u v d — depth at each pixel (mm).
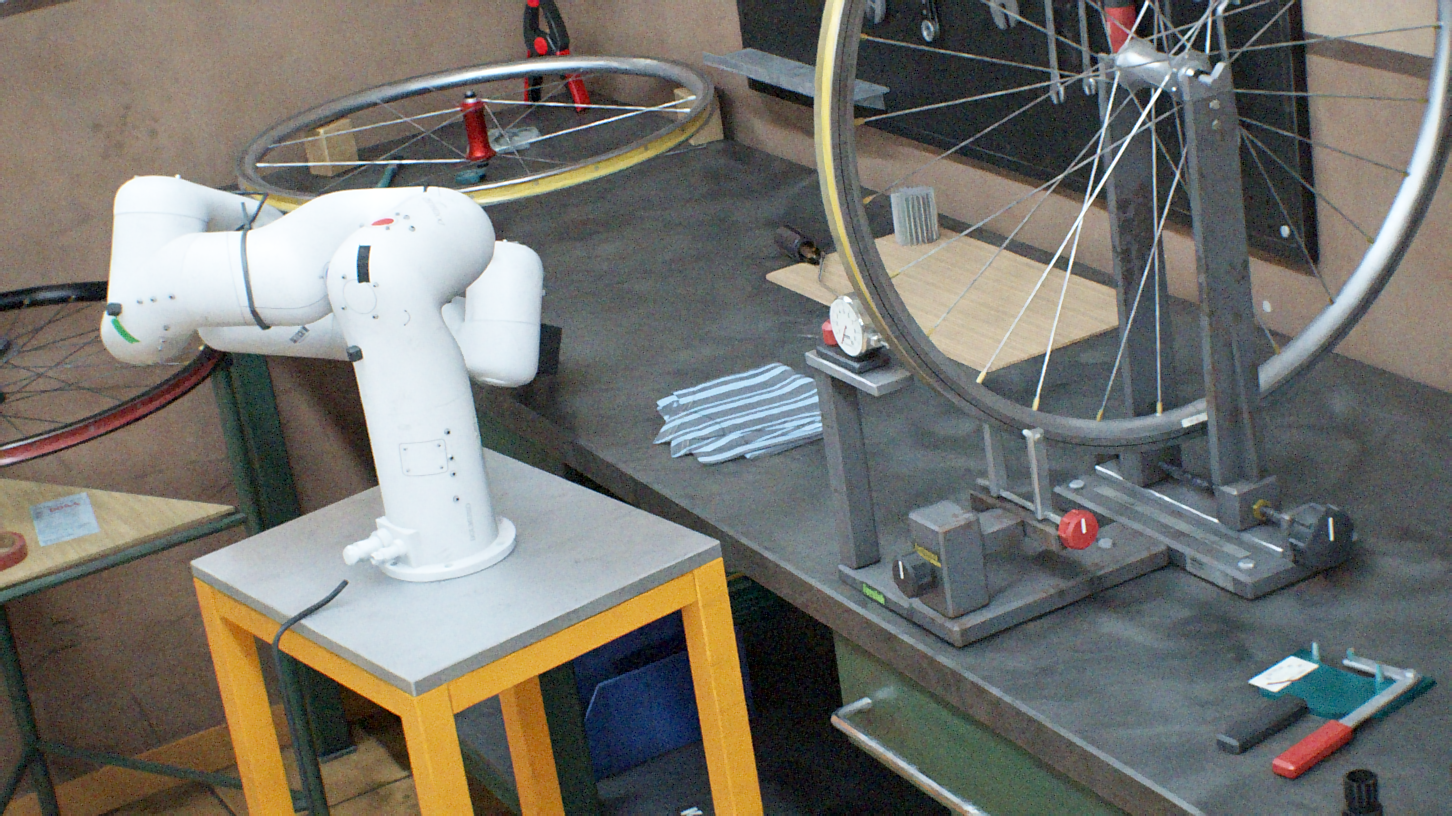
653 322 3007
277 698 4093
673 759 3280
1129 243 2254
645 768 3269
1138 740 1993
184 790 4023
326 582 2405
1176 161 2771
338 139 3760
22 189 3703
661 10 3754
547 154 3715
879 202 3300
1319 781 1904
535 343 2667
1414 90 2450
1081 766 2012
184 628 3989
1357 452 2415
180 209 2484
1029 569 2237
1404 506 2299
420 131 3970
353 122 3915
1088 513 2135
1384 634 2092
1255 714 1980
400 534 2379
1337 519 2150
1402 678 2004
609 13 3906
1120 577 2230
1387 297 2571
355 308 2297
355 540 2485
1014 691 2090
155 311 2405
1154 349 2297
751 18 3489
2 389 3761
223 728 4053
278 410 3973
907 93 3202
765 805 3146
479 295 2653
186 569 3966
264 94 3838
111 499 3536
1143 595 2212
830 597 2303
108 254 3786
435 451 2348
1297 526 2153
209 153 3821
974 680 2121
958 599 2166
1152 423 2240
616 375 2866
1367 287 2314
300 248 2347
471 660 2230
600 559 2368
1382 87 2487
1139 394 2301
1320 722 1980
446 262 2324
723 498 2520
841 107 2005
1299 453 2431
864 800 3124
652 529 2413
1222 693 2041
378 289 2281
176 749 4024
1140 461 2321
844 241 2062
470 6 3958
